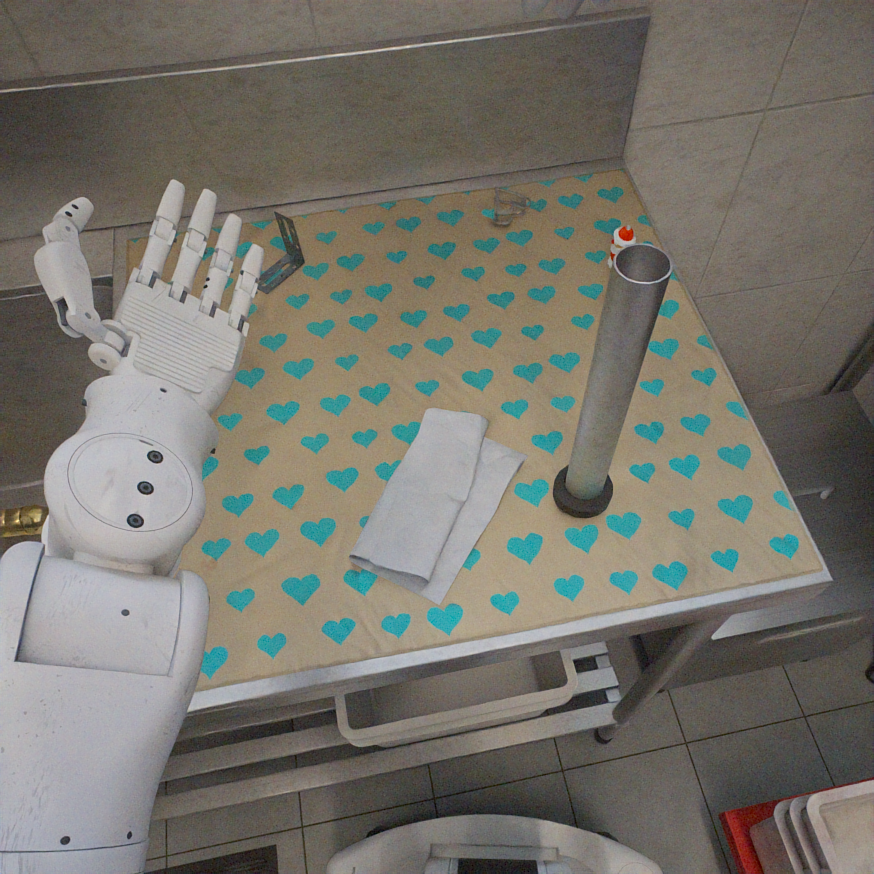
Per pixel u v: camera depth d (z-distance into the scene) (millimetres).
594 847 989
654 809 1354
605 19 706
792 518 608
